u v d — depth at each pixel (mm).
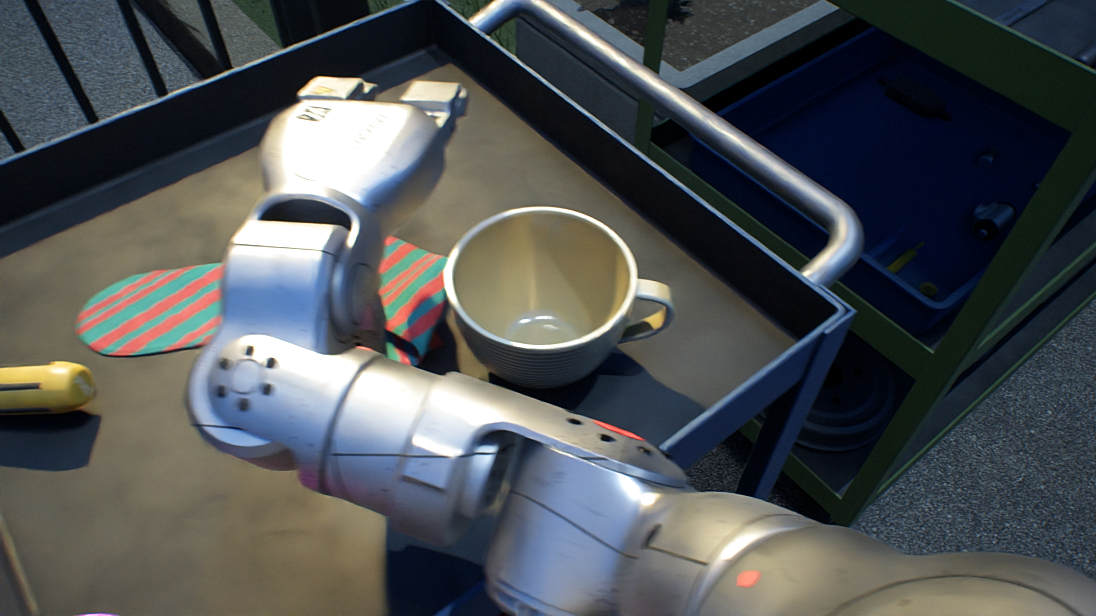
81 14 2238
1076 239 1071
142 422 503
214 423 313
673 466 296
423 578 444
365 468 301
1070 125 655
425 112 442
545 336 540
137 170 644
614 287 513
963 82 1251
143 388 519
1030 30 746
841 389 1279
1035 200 707
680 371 531
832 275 538
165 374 525
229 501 471
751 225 1025
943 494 1369
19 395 476
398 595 438
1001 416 1466
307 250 326
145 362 531
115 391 517
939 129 1203
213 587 440
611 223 615
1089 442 1434
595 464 277
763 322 557
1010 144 1183
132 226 607
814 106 1234
